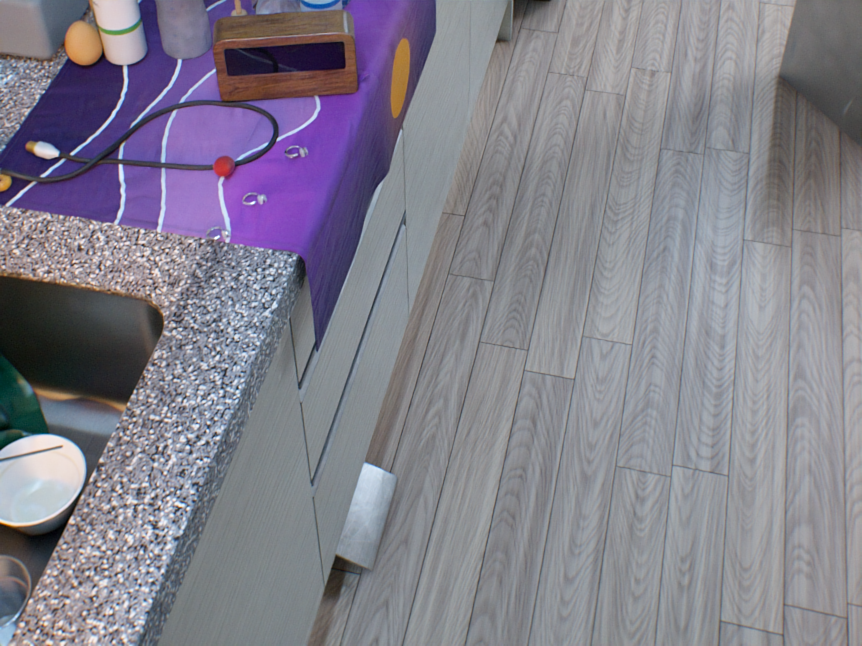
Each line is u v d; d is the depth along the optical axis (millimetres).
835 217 2459
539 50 2878
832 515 1986
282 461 1411
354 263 1623
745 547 1949
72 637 979
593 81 2789
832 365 2198
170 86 1470
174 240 1288
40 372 1377
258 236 1287
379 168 1550
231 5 1586
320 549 1683
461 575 1928
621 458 2072
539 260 2400
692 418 2125
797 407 2136
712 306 2303
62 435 1365
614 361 2218
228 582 1271
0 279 1287
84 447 1353
